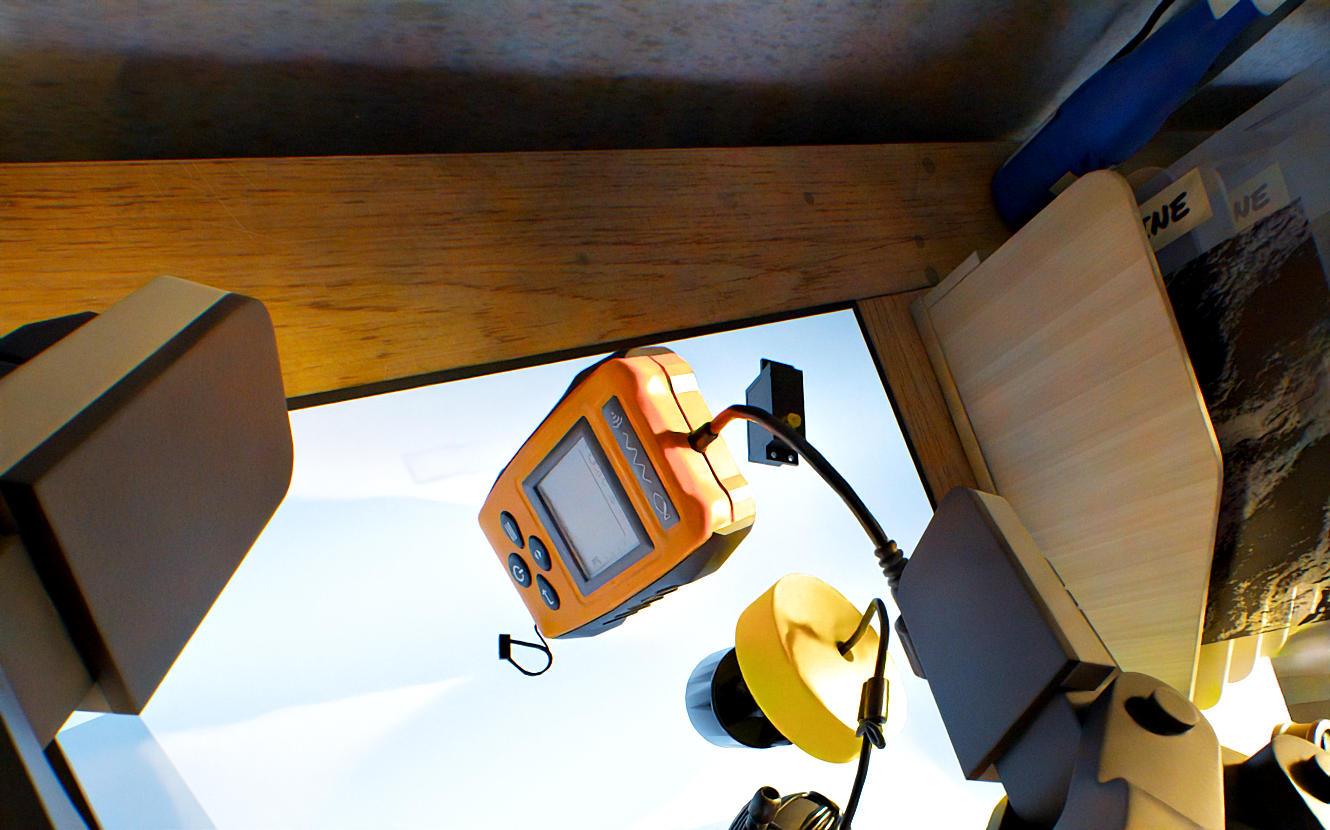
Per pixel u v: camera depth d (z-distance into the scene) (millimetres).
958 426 439
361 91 314
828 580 381
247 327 64
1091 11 480
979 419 426
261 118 307
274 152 325
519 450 243
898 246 434
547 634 285
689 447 205
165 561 56
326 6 274
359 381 277
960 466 441
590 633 275
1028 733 77
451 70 323
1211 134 696
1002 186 472
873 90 464
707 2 345
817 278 399
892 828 385
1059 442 389
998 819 78
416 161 297
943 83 488
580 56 344
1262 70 682
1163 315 320
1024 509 427
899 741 394
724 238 370
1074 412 375
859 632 288
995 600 83
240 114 301
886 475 410
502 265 310
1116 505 378
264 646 253
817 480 385
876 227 427
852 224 417
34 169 235
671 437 201
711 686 299
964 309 403
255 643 252
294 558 260
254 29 271
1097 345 350
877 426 411
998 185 475
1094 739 63
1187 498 346
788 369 345
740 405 183
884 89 468
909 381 427
